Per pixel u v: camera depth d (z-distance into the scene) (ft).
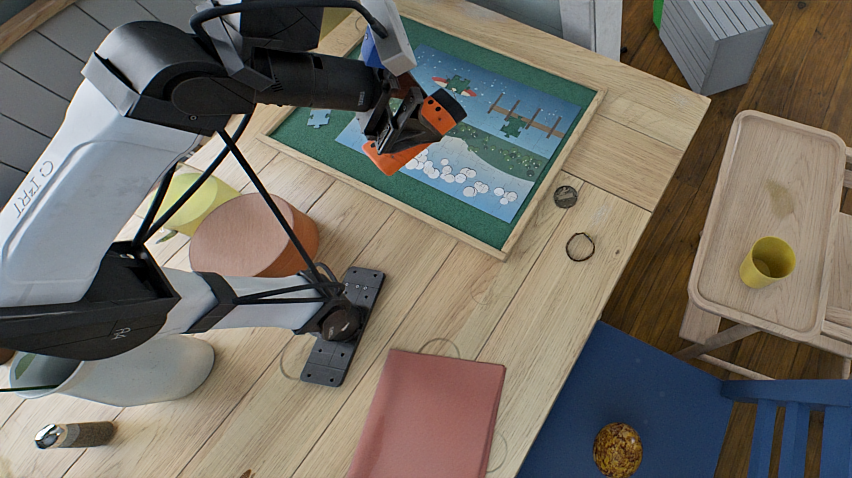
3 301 1.107
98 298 1.313
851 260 3.352
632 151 3.078
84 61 3.683
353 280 2.613
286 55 1.362
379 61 1.484
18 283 1.119
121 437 2.284
